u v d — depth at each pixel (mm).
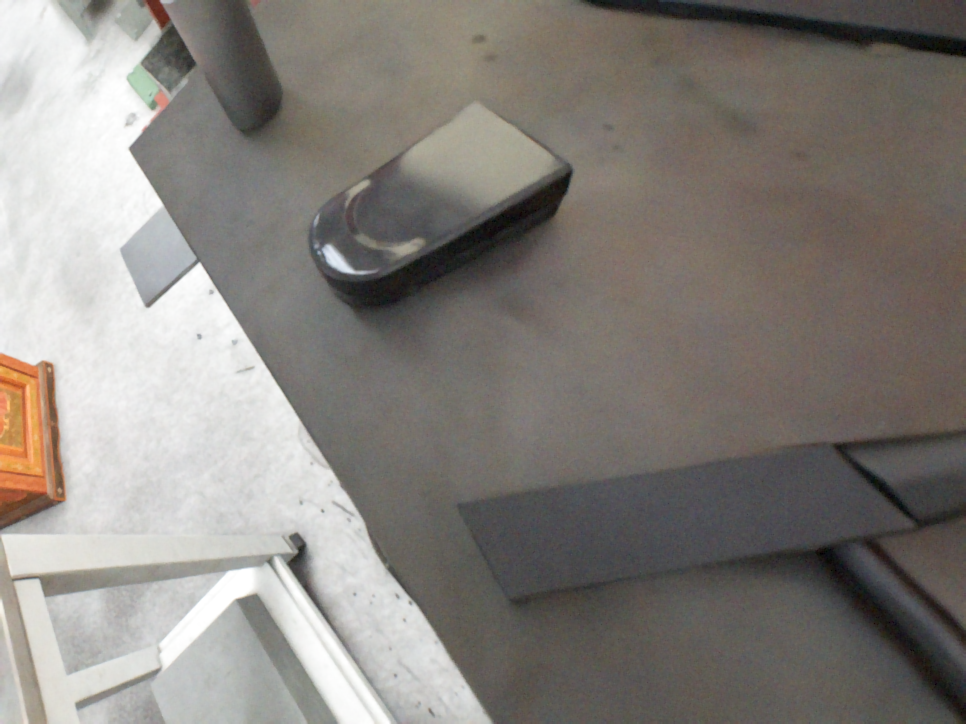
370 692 588
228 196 269
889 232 112
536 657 126
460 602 140
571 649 123
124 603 1078
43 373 1538
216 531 990
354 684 599
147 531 1106
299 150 246
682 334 129
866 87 123
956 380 100
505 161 149
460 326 166
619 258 144
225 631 632
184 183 300
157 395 1238
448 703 662
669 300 133
